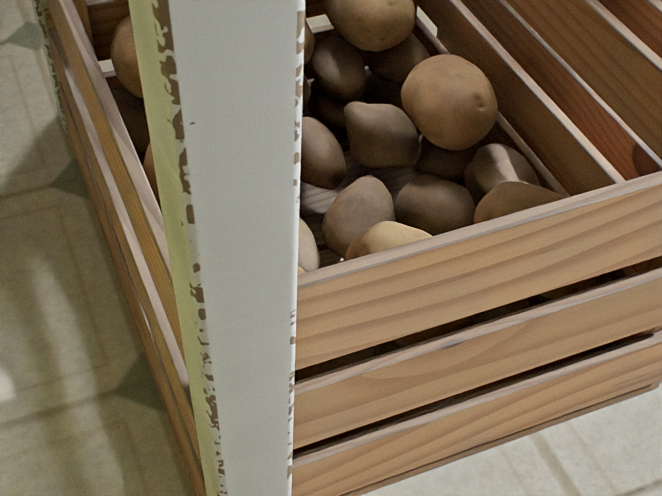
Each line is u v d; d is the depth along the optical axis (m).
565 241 0.524
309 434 0.555
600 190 0.516
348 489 0.615
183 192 0.326
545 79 0.791
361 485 0.618
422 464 0.631
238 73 0.300
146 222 0.495
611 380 0.654
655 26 0.647
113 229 0.707
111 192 0.651
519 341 0.575
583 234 0.526
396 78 0.839
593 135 0.747
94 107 0.591
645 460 0.656
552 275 0.541
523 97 0.753
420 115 0.707
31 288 0.753
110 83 0.840
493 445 0.658
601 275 0.670
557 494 0.637
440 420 0.601
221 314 0.375
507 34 0.828
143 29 0.303
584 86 0.744
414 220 0.711
